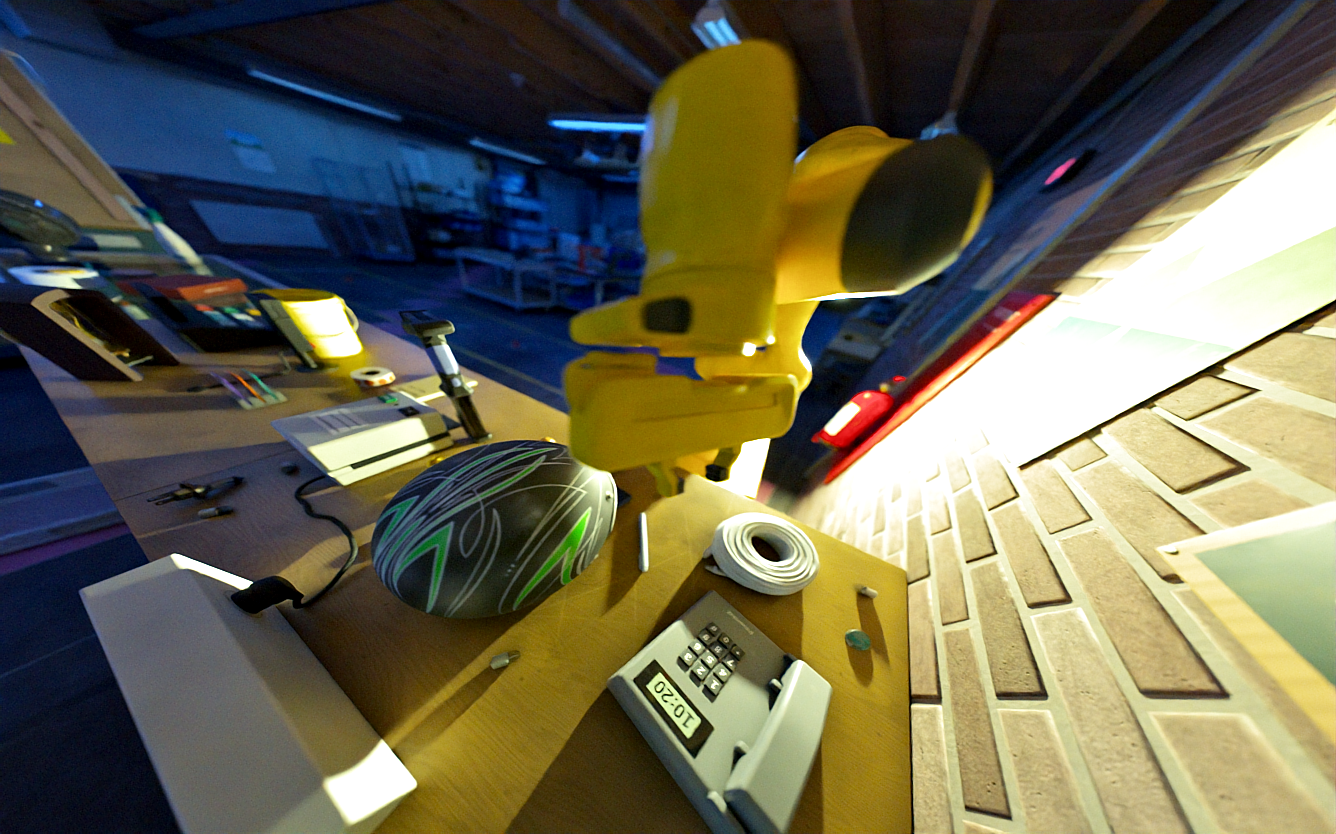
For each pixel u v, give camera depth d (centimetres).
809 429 277.7
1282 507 24.6
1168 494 31.7
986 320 109.5
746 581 47.5
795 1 177.2
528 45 236.0
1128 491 34.8
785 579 46.8
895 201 16.7
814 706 32.8
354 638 36.7
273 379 78.7
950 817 29.1
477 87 348.9
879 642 45.6
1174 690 23.1
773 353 63.0
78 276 105.4
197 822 19.0
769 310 18.4
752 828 24.4
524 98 386.5
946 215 16.5
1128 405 41.4
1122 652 26.7
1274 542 22.3
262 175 477.4
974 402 78.9
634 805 29.3
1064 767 25.1
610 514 39.9
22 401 167.4
